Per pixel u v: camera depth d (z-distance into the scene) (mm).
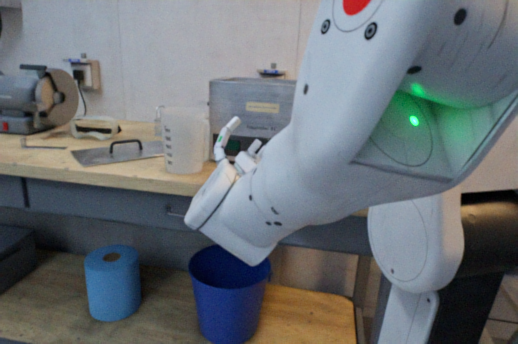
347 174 227
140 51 1459
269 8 1322
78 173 943
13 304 1410
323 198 266
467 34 190
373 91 192
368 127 201
